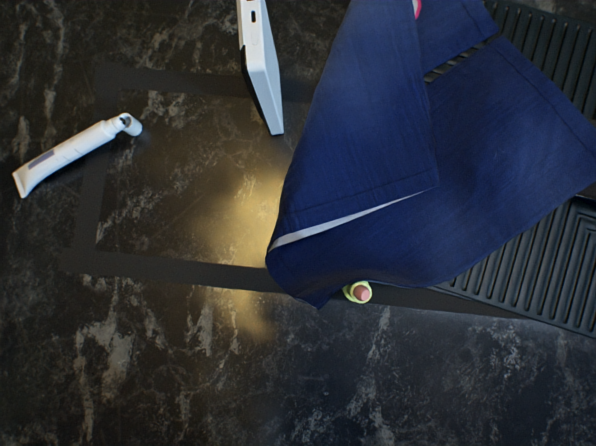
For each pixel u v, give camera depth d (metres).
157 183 0.405
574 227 0.376
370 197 0.379
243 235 0.395
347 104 0.384
